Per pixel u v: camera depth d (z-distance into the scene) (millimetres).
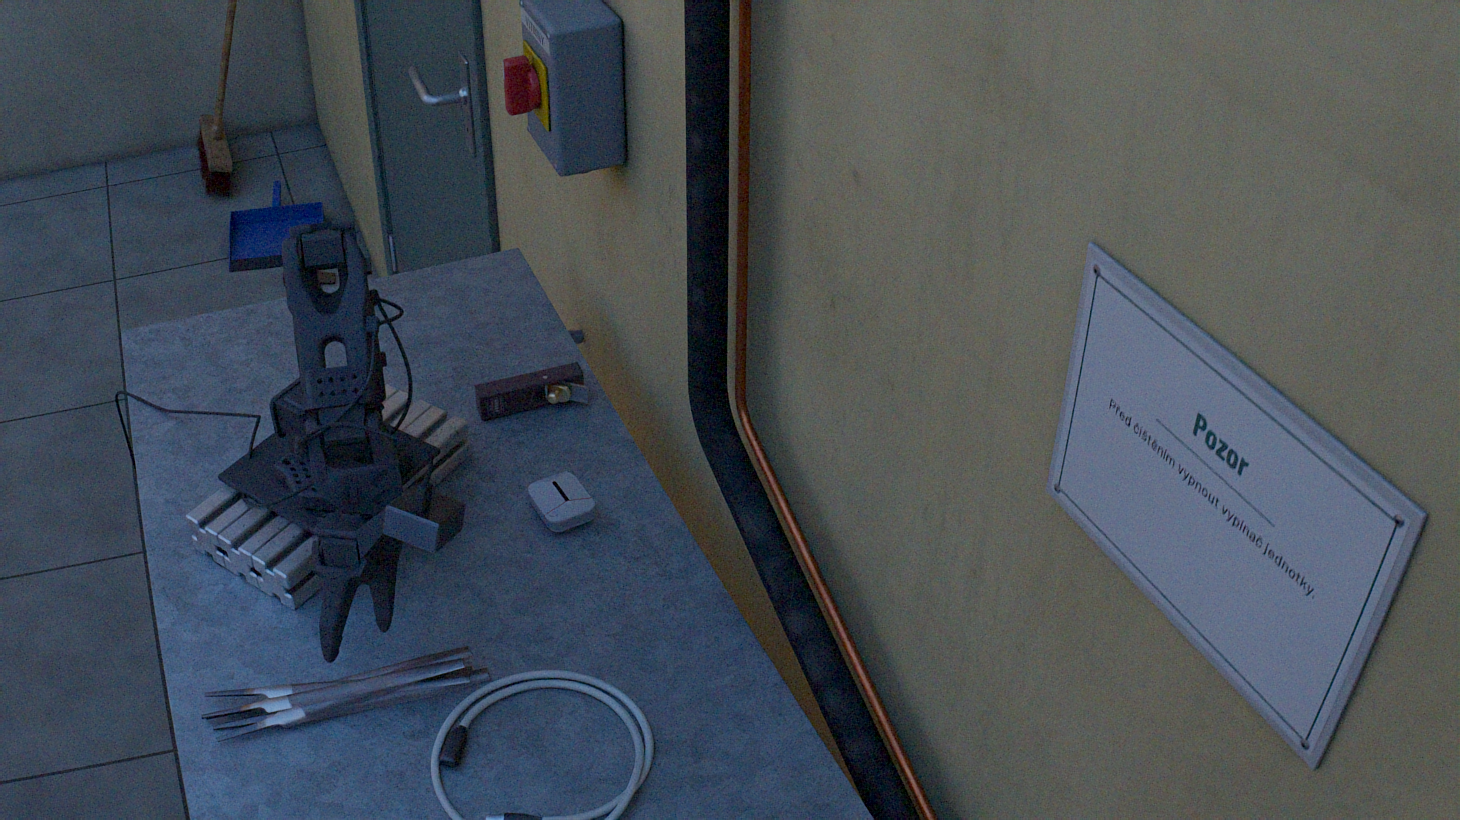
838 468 948
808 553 967
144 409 1241
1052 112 649
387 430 1127
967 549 787
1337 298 483
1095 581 661
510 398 1232
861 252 865
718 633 989
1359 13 456
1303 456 504
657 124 1192
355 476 930
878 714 882
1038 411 696
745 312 1013
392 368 1305
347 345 962
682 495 1304
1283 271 511
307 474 1073
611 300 1419
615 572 1053
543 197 1615
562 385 1241
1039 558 711
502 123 1750
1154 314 589
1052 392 681
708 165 989
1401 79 441
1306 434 501
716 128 978
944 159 752
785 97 936
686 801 845
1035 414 699
